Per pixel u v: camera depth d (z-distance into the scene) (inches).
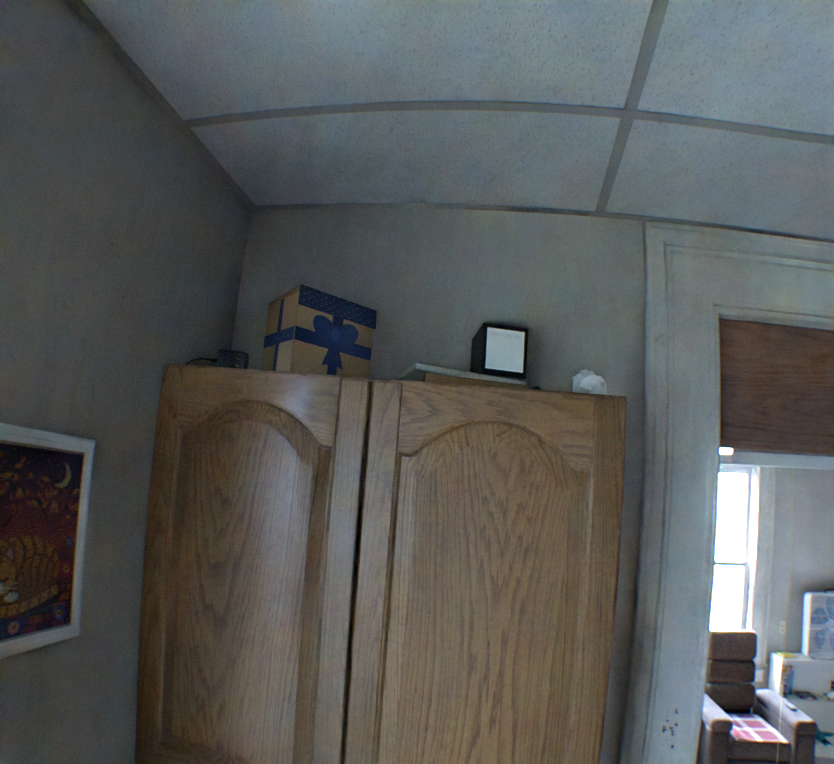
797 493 180.82
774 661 168.96
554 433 36.64
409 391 38.70
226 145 45.45
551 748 33.43
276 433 39.86
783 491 181.99
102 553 36.10
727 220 47.29
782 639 173.50
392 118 40.59
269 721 36.62
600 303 49.83
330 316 44.75
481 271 52.14
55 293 30.71
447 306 52.14
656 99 33.98
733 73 29.90
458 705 34.85
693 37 28.00
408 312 52.67
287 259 55.68
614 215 50.30
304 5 29.89
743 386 47.21
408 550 37.09
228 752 36.69
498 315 51.22
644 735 42.46
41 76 27.38
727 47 28.05
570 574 35.20
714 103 32.95
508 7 28.75
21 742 27.79
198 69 35.64
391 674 36.09
